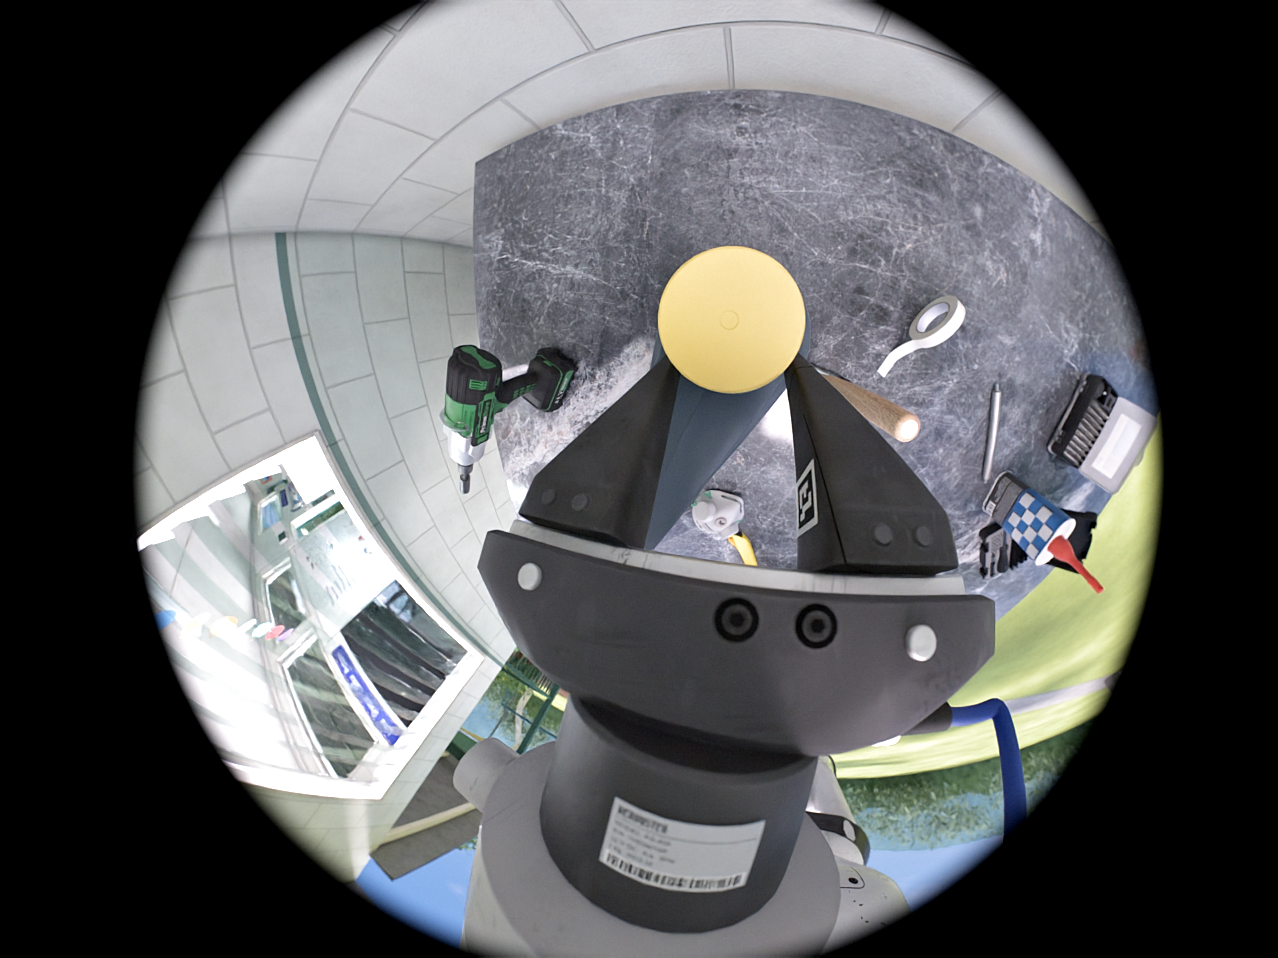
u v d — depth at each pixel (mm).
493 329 475
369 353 605
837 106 114
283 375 336
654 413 76
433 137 194
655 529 153
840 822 82
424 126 159
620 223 306
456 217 542
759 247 270
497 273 405
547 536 67
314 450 491
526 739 2107
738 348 65
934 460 300
